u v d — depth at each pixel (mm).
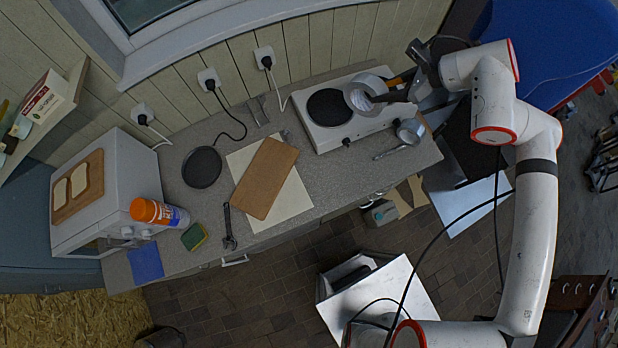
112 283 669
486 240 1528
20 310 382
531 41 525
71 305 732
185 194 786
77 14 295
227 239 722
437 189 1671
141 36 522
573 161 1732
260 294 1461
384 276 759
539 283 199
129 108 630
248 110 842
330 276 1361
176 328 1359
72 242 464
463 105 1251
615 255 1288
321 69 930
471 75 308
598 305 614
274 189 764
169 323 1367
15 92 266
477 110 285
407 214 1619
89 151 559
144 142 822
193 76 670
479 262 1477
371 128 799
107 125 626
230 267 1519
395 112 793
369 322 407
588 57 329
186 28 567
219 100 760
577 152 1770
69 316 679
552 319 743
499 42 252
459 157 1490
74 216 489
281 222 752
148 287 1451
